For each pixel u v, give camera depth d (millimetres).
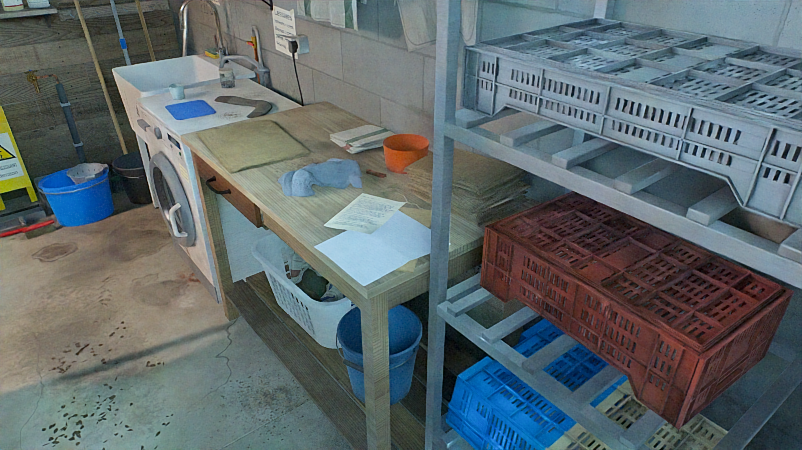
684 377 911
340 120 2204
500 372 1436
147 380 2193
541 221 1238
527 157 903
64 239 3104
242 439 1951
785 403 1226
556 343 1128
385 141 1815
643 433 938
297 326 2224
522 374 1094
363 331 1385
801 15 980
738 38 1070
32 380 2196
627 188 774
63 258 2940
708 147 721
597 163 1415
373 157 1889
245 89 2668
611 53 932
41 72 3354
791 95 748
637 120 792
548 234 1189
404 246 1394
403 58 1901
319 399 1900
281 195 1652
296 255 2374
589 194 828
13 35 3197
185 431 1982
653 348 937
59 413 2055
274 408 2069
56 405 2087
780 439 1262
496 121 1648
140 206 3432
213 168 1883
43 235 3143
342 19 1841
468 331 1196
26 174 3426
